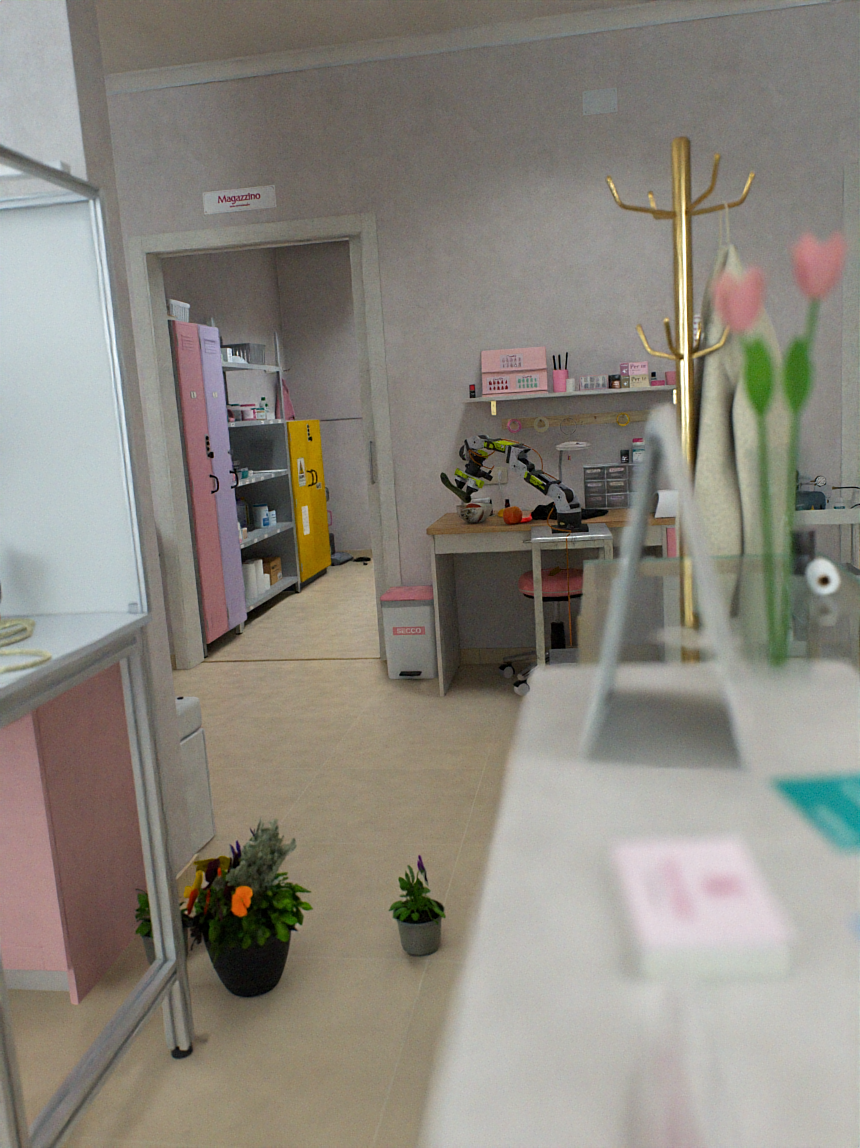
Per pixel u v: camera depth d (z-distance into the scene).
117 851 2.360
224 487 5.531
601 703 0.622
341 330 8.174
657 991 0.350
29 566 1.869
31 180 2.271
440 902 2.324
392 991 2.138
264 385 7.757
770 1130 0.281
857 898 0.404
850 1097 0.292
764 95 4.141
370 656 5.075
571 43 4.227
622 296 4.381
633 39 4.184
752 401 0.670
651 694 0.696
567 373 4.393
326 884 2.644
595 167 4.302
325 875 2.696
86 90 2.260
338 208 4.515
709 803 0.506
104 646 1.679
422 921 2.244
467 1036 0.332
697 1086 0.243
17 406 1.814
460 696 4.274
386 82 4.380
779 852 0.448
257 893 2.128
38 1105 1.848
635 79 4.211
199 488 5.182
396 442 4.669
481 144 4.362
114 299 1.742
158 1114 1.803
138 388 2.467
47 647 1.593
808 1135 0.279
